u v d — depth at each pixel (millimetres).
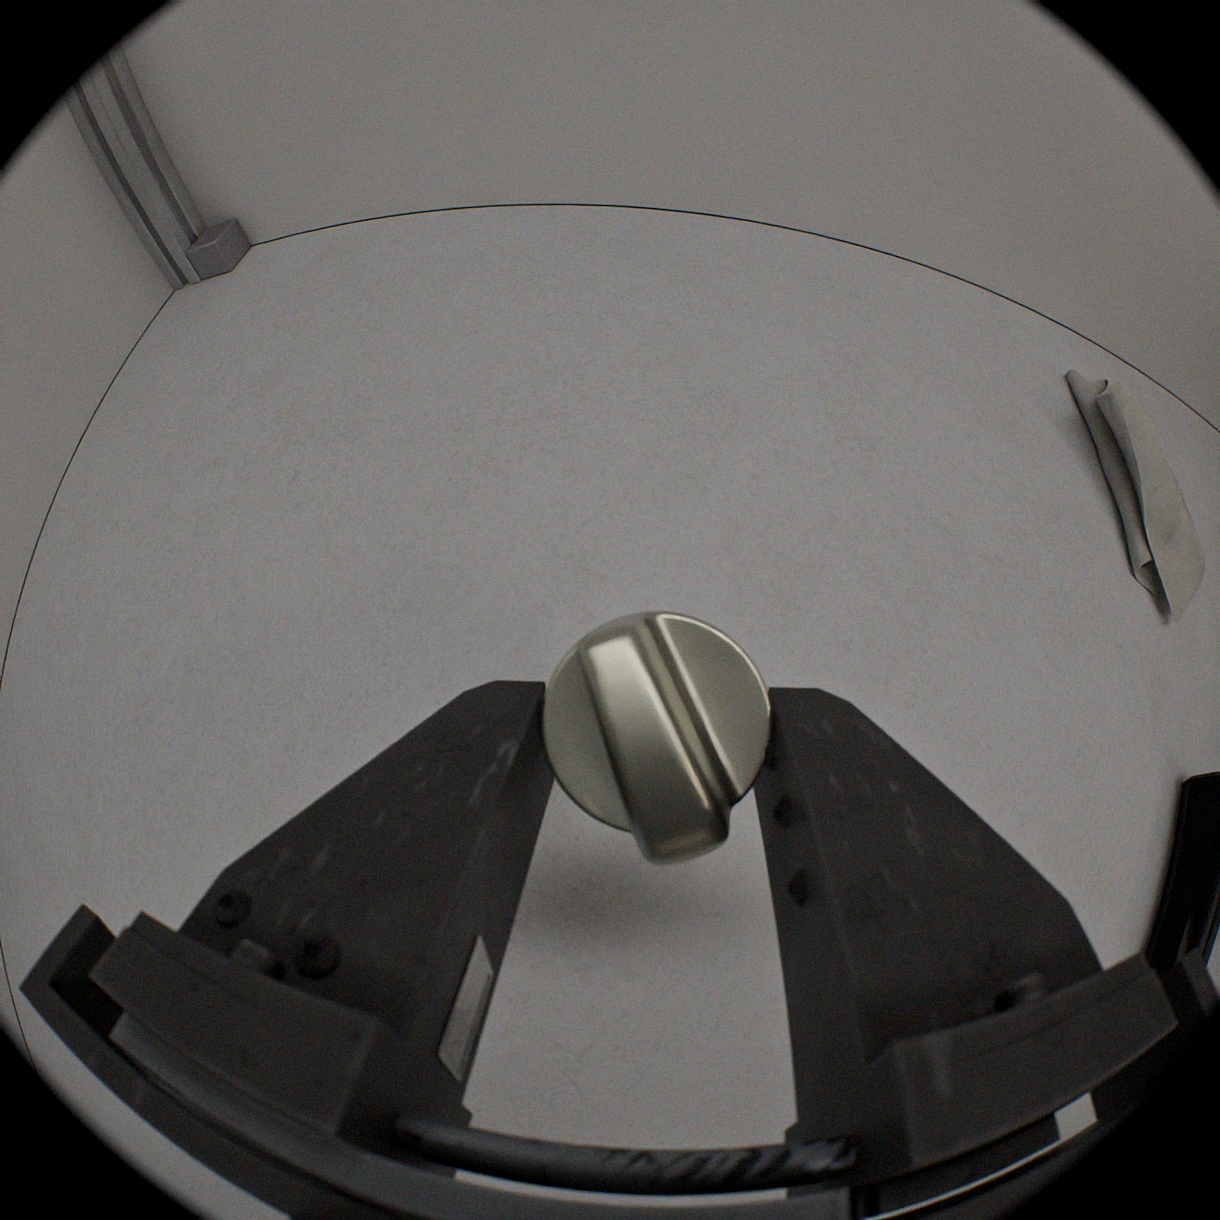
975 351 255
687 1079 137
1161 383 269
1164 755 166
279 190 262
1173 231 131
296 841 58
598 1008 149
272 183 254
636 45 176
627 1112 131
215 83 150
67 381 216
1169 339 221
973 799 170
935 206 235
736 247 279
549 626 197
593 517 212
